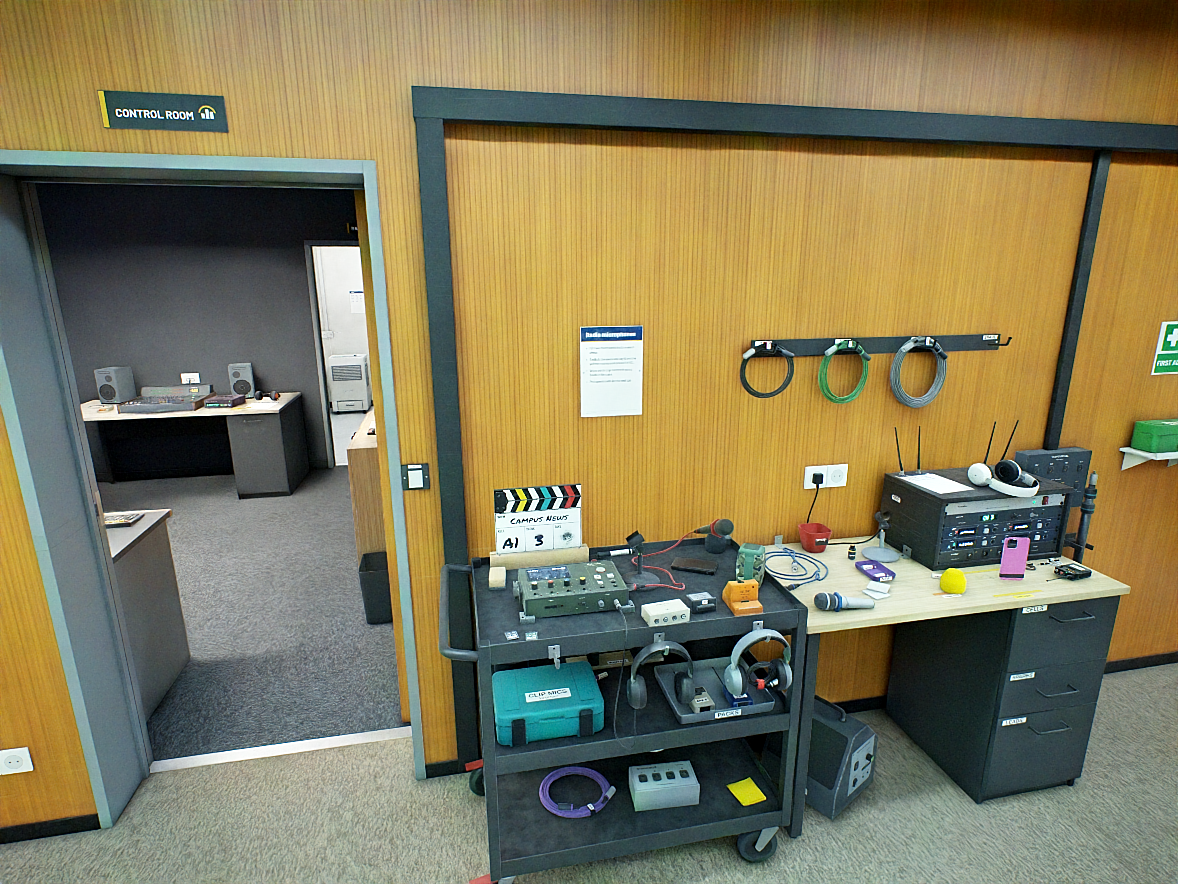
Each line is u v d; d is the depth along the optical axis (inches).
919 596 79.79
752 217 83.29
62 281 213.17
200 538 179.85
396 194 74.06
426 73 71.71
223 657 123.32
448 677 90.36
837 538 98.12
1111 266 96.35
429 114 70.59
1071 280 95.51
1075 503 102.95
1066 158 90.47
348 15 68.88
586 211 78.85
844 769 84.67
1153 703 108.82
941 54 83.18
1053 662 83.51
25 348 73.30
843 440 94.16
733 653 68.38
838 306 88.81
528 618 69.29
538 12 72.52
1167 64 90.14
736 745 88.88
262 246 222.74
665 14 75.28
